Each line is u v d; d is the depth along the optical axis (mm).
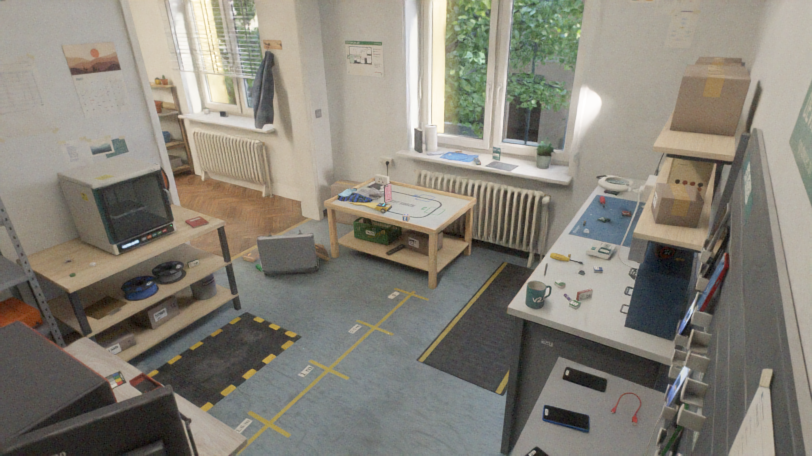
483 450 2415
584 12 3405
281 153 5377
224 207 5362
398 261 3927
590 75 3343
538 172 3786
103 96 2968
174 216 3308
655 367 1817
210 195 5705
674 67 3061
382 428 2547
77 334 3091
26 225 2780
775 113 1081
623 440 1510
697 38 2939
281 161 5430
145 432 830
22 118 2646
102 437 798
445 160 4106
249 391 2804
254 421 2602
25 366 1244
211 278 3405
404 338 3226
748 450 469
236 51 5433
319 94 4600
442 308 3537
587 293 2034
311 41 4353
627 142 3385
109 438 803
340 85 4552
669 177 1879
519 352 2080
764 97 1387
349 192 4207
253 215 5148
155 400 828
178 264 3208
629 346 1775
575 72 3593
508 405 2241
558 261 2348
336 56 4444
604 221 2736
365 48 4229
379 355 3074
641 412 1611
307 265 3946
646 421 1577
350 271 4043
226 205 5415
